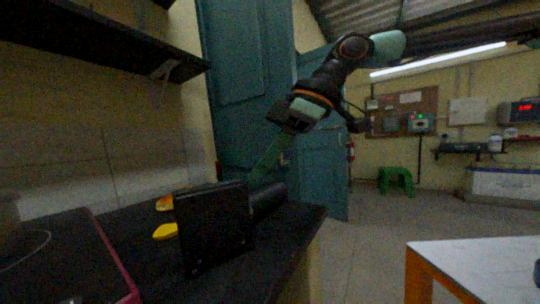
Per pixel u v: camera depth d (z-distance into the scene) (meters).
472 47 0.177
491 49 1.632
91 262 0.164
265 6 0.485
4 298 0.129
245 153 0.649
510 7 1.530
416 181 2.154
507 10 1.542
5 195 0.214
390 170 1.948
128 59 0.380
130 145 0.440
